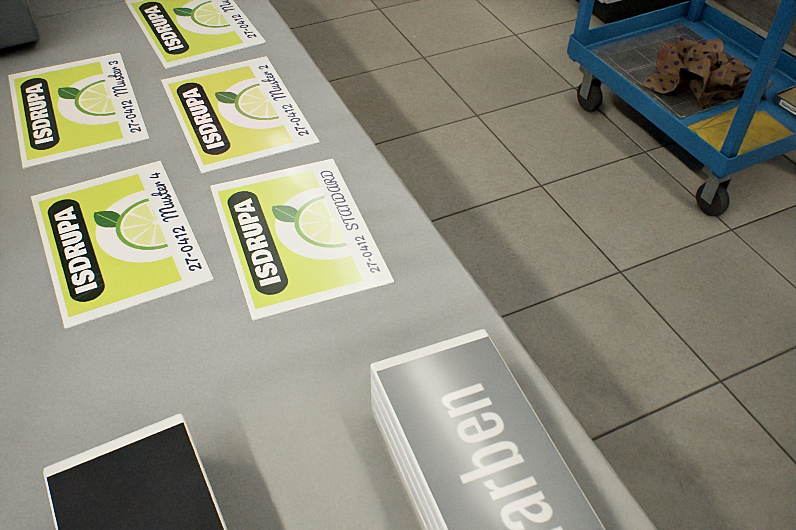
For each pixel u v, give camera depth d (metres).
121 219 0.397
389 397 0.284
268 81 0.485
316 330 0.349
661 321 1.489
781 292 1.545
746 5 2.222
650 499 1.234
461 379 0.290
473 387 0.288
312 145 0.442
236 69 0.494
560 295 1.535
